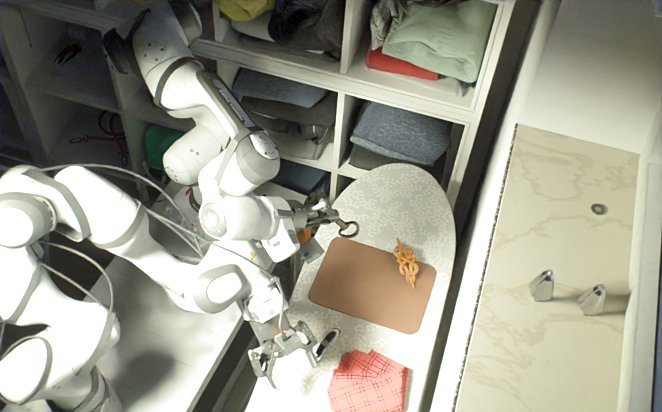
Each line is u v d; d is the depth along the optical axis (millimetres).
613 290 1303
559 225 1378
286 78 2123
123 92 2419
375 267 1969
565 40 1345
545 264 1327
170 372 1934
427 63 1950
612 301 1290
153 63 1570
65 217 1443
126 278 2086
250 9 1938
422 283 1948
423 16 1941
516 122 1590
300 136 2397
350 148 2422
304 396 1758
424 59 1946
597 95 1415
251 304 1610
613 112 1433
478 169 2755
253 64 2119
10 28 2360
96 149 2810
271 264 2143
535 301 1280
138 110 2467
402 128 2240
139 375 1924
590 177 1448
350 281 1940
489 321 1255
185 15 1682
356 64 2080
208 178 1534
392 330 1869
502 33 1801
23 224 1370
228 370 2475
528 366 1211
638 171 1414
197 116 1888
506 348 1228
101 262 2976
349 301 1906
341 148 2325
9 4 2227
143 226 1501
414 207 2093
